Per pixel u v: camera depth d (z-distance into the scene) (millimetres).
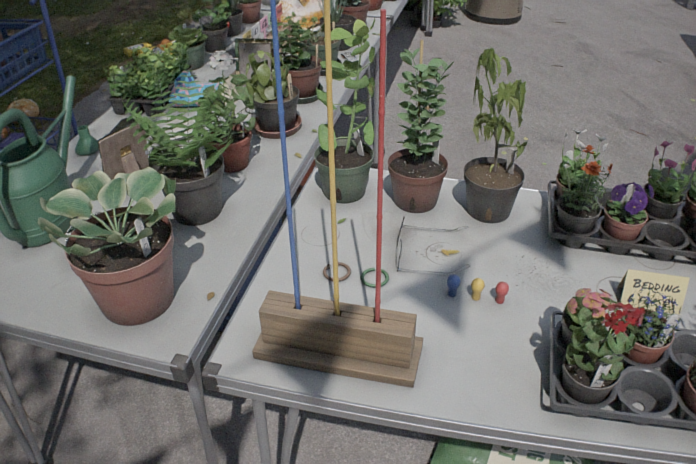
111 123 1694
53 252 1228
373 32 2278
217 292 1137
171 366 993
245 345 1032
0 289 1133
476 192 1266
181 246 1246
